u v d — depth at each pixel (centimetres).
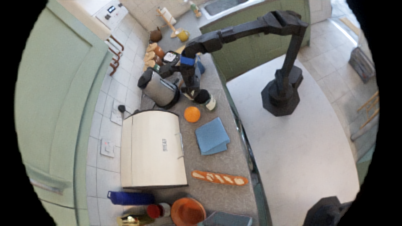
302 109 55.2
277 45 141.4
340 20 115.7
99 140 60.1
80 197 20.6
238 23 115.6
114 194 45.0
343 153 34.7
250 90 74.1
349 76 95.4
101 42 44.6
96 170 50.8
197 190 55.4
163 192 62.2
